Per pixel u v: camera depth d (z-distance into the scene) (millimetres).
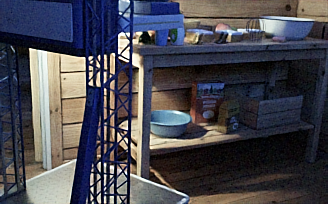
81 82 2009
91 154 1011
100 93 982
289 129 2140
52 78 1922
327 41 2114
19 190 1463
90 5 978
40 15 1040
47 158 2029
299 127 2178
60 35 1010
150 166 2156
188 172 2104
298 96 2198
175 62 1696
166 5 1258
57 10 997
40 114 2009
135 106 2192
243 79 2502
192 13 2200
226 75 2430
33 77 2004
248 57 1875
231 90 2319
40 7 1033
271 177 2089
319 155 2409
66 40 1001
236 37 1882
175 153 2345
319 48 2082
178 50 1647
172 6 1288
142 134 1704
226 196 1872
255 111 2085
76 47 991
